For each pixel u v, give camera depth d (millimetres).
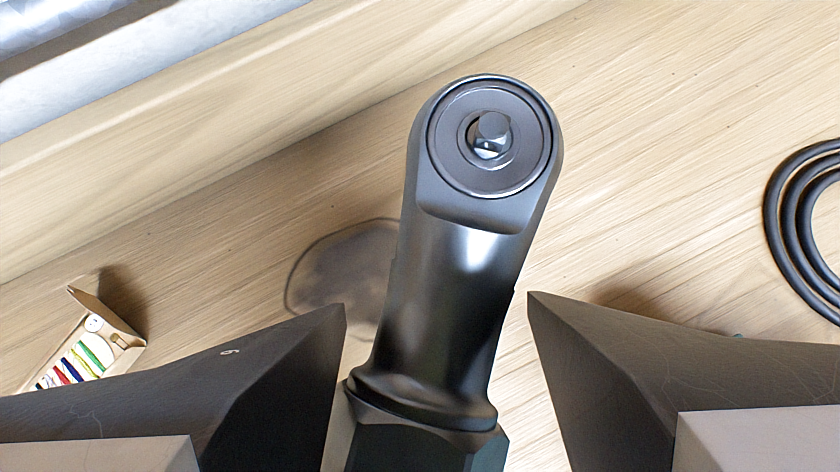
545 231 291
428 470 76
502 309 90
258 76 255
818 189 279
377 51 283
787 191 286
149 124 249
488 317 88
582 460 65
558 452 251
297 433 65
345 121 328
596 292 276
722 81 314
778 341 53
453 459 77
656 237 284
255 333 76
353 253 295
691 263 277
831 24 321
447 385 83
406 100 330
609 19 337
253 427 51
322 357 81
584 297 276
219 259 303
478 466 80
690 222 285
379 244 296
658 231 285
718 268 275
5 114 231
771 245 273
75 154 243
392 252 293
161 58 245
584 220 291
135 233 314
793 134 297
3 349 296
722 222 283
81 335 294
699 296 271
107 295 302
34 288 307
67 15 184
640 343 56
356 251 296
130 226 316
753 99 308
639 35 331
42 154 234
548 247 287
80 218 288
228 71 243
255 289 294
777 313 264
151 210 314
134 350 281
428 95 330
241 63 243
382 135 322
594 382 57
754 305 266
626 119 311
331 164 318
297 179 317
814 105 303
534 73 328
